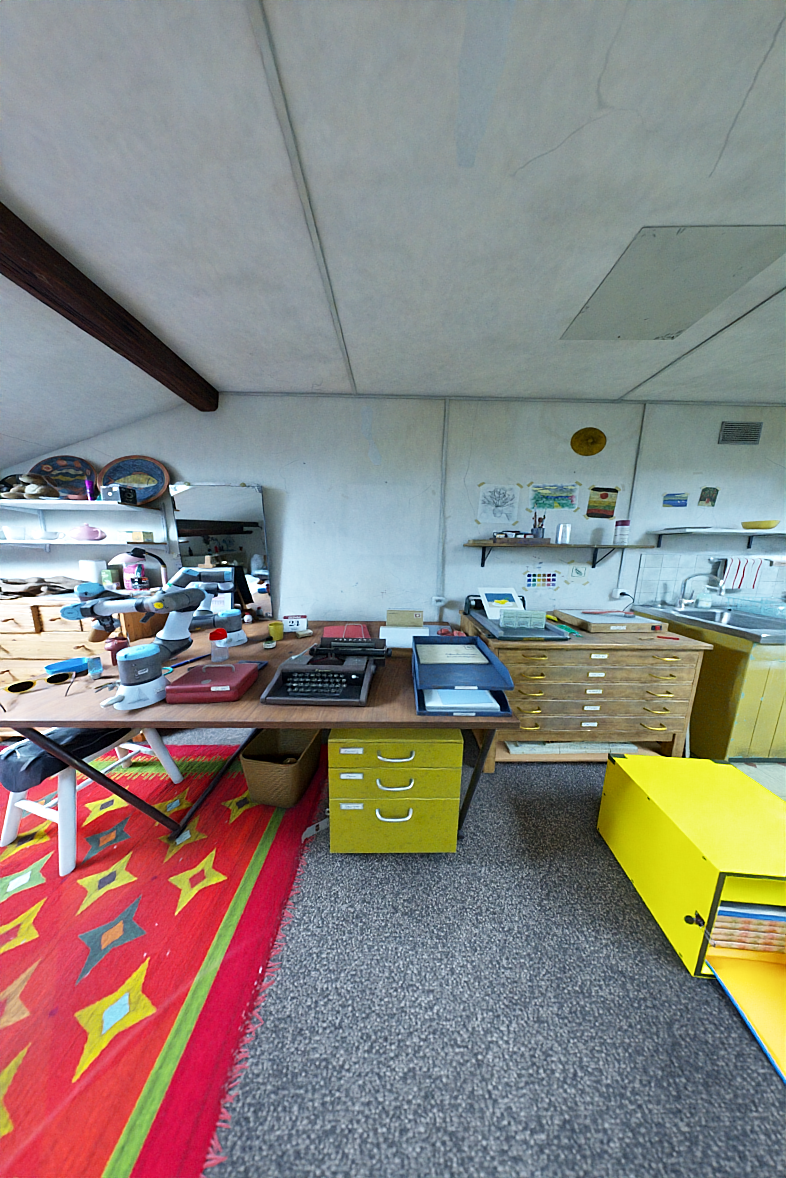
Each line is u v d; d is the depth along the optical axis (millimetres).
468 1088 497
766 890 662
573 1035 553
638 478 1570
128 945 667
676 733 1181
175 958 647
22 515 1557
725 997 602
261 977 620
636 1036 552
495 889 789
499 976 628
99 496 1431
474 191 634
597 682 1139
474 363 1220
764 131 538
